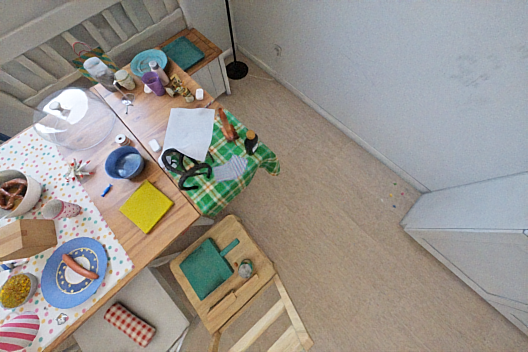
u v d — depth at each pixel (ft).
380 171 4.903
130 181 2.378
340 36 3.564
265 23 4.724
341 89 4.381
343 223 4.499
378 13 2.896
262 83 5.928
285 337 1.658
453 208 3.454
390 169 4.912
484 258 3.013
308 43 4.192
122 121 2.709
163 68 2.841
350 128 5.031
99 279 1.987
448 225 3.238
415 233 3.895
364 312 3.911
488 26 2.210
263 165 2.889
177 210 2.246
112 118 2.694
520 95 2.393
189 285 2.833
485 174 3.334
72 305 1.912
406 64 3.082
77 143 2.573
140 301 2.779
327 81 4.525
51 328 1.886
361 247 4.318
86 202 2.300
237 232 3.067
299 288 4.077
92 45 3.668
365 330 3.812
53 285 1.994
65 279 2.024
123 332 2.514
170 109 2.726
